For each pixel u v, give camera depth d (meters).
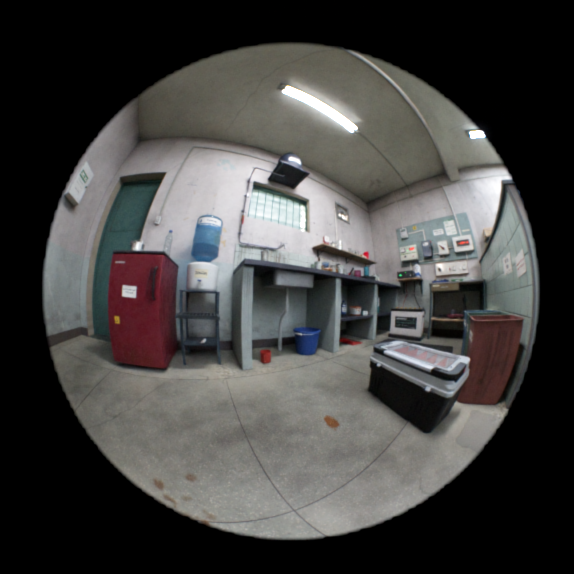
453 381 0.244
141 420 0.245
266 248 1.705
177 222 1.206
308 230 2.087
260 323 1.651
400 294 2.373
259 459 0.287
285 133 1.387
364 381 0.845
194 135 1.095
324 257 2.156
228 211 1.492
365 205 2.940
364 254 2.577
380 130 1.017
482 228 0.818
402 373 0.491
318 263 1.515
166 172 1.048
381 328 2.585
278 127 1.268
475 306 1.068
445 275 1.580
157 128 0.599
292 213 2.072
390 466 0.172
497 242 0.320
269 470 0.241
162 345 0.736
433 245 1.745
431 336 1.625
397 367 0.533
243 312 1.059
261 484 0.175
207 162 1.307
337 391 0.767
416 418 0.331
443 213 1.467
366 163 1.791
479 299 1.004
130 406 0.274
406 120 0.623
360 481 0.154
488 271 0.663
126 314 0.593
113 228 0.844
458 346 0.960
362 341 1.875
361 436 0.375
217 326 1.087
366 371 0.992
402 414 0.416
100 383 0.230
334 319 1.518
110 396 0.223
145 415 0.288
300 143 1.584
